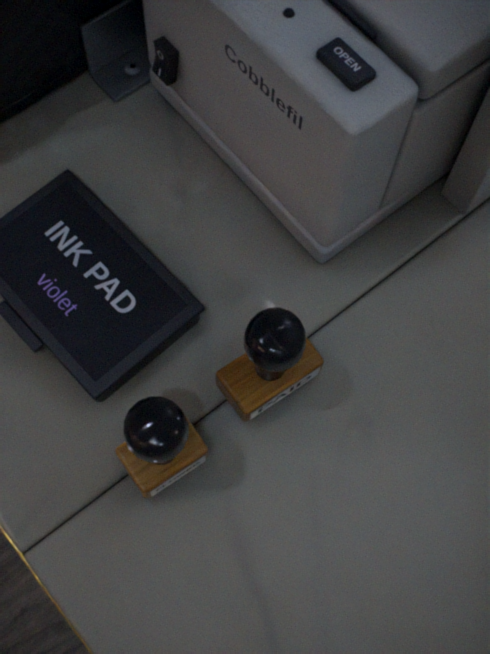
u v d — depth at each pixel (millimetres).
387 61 317
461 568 363
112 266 393
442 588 360
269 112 349
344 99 309
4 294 387
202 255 415
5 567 1084
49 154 433
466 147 391
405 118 326
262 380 371
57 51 421
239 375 372
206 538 365
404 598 358
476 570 363
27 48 404
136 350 379
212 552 363
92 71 447
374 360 398
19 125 439
